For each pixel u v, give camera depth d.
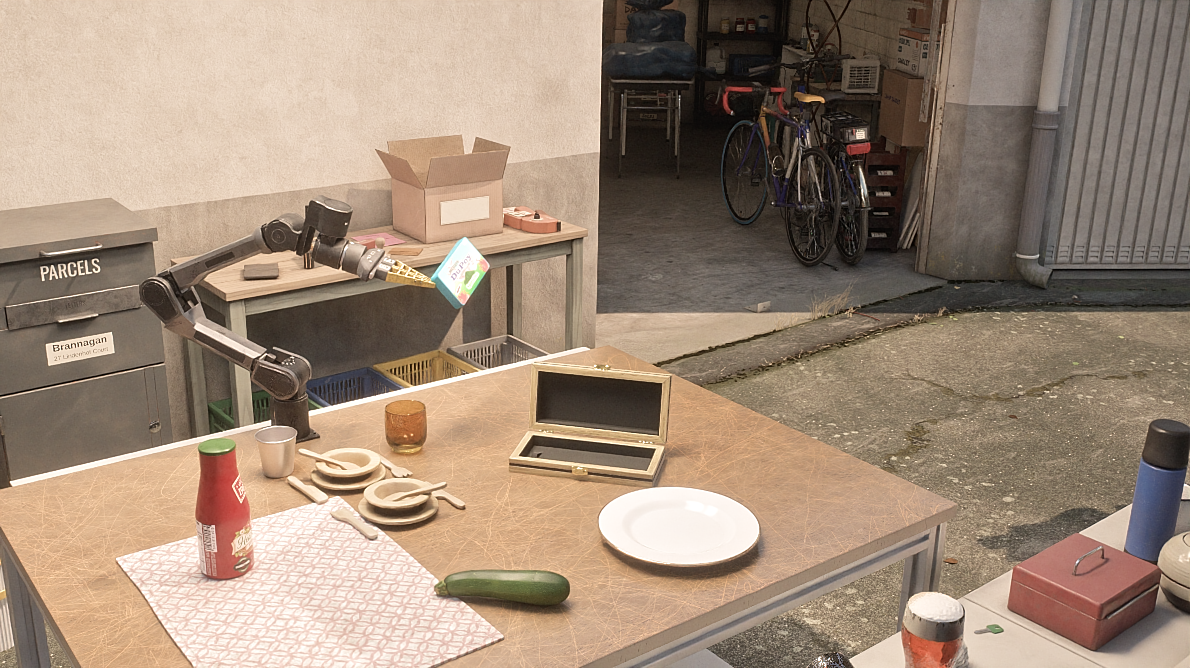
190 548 1.875
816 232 6.696
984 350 5.435
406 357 4.299
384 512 1.983
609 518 1.961
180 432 3.887
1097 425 4.627
